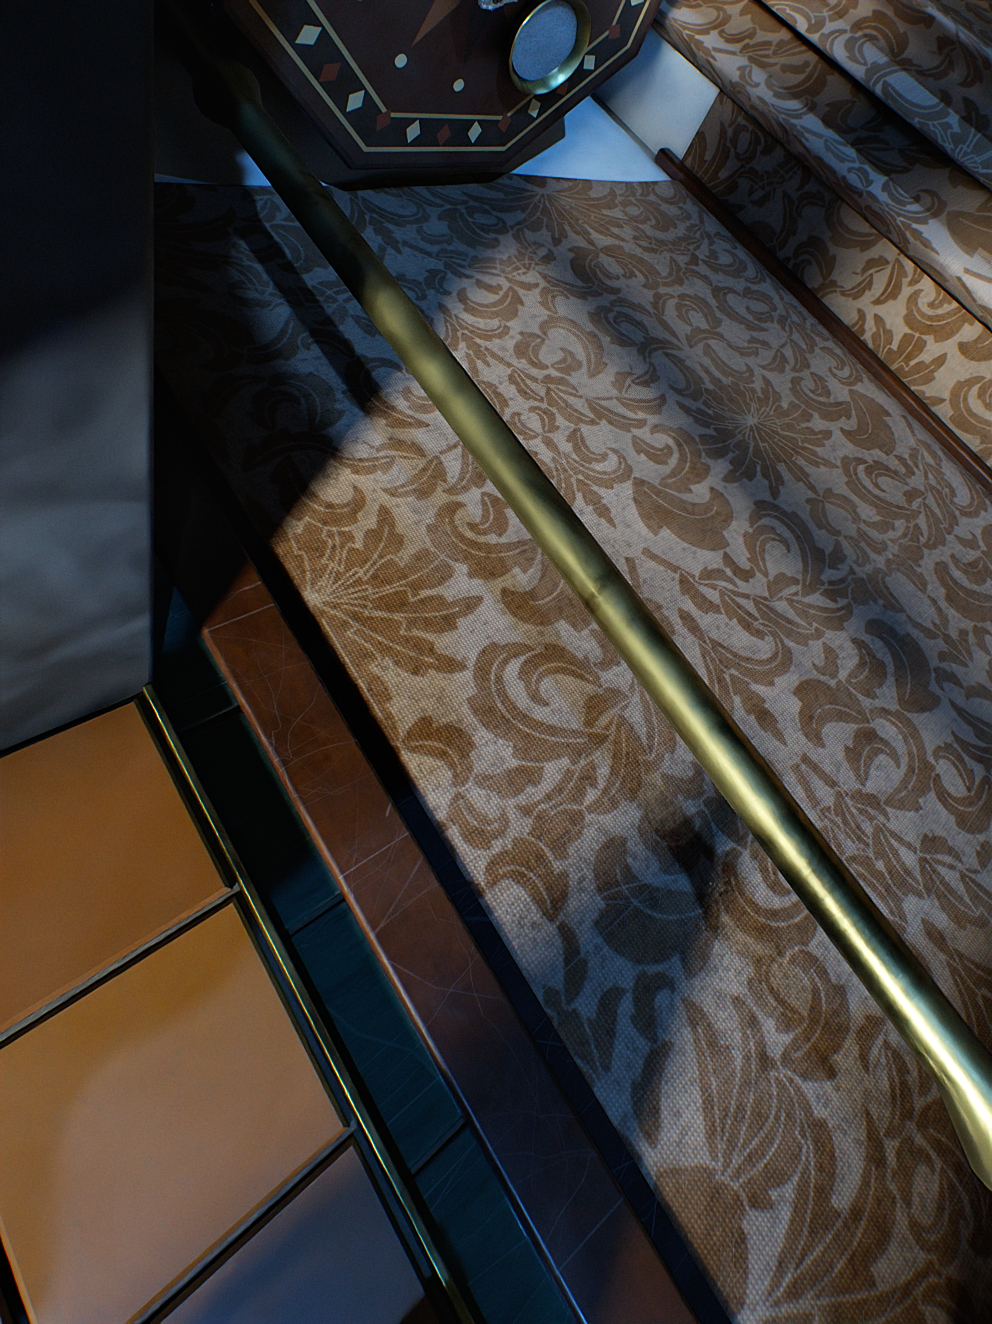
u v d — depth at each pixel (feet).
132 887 1.000
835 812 1.598
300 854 1.150
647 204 2.910
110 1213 0.830
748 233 2.984
